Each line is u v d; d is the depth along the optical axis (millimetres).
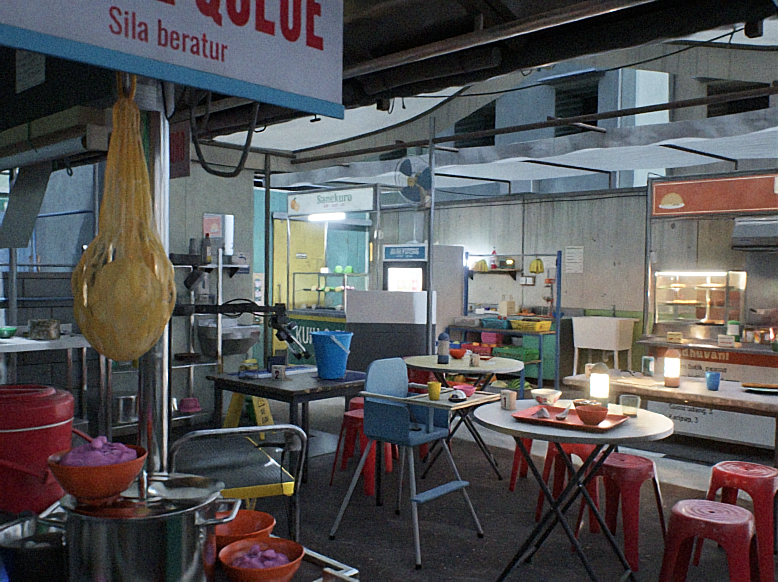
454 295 7615
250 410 6435
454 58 1477
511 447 5612
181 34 924
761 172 5229
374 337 6157
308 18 1073
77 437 4954
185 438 2070
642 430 2788
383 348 6156
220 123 2067
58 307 5439
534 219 9384
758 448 5695
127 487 1087
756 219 5300
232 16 978
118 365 5561
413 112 5735
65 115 1221
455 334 7647
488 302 9897
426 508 4131
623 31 1288
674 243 8142
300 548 1259
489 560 3393
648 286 5848
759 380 5294
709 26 1191
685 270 5782
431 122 5704
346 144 6504
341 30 1120
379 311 6148
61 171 6222
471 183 9803
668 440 5930
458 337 7686
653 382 4024
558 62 1405
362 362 6168
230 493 2314
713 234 7850
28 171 1723
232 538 1311
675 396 3750
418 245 7360
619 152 6832
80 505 1068
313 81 1083
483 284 9951
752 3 1143
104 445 1115
